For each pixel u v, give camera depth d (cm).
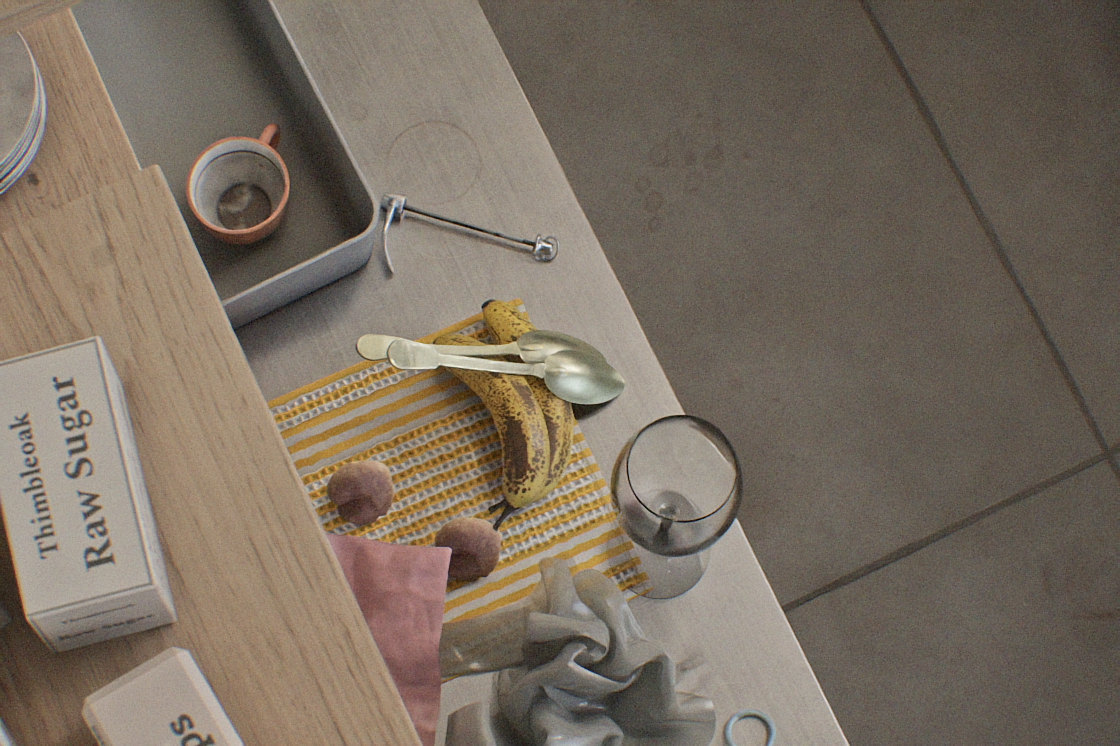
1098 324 338.3
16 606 151.1
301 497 152.9
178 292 156.3
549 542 237.5
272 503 152.8
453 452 239.8
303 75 241.4
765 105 346.7
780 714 233.4
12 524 144.4
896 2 350.8
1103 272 340.3
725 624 235.7
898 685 325.5
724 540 237.8
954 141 345.3
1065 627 327.4
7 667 150.1
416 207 245.3
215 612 151.0
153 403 154.4
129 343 155.5
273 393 241.6
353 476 234.5
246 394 154.6
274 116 248.7
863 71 348.0
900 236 341.7
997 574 329.3
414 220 246.2
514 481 232.7
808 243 341.4
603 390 239.6
